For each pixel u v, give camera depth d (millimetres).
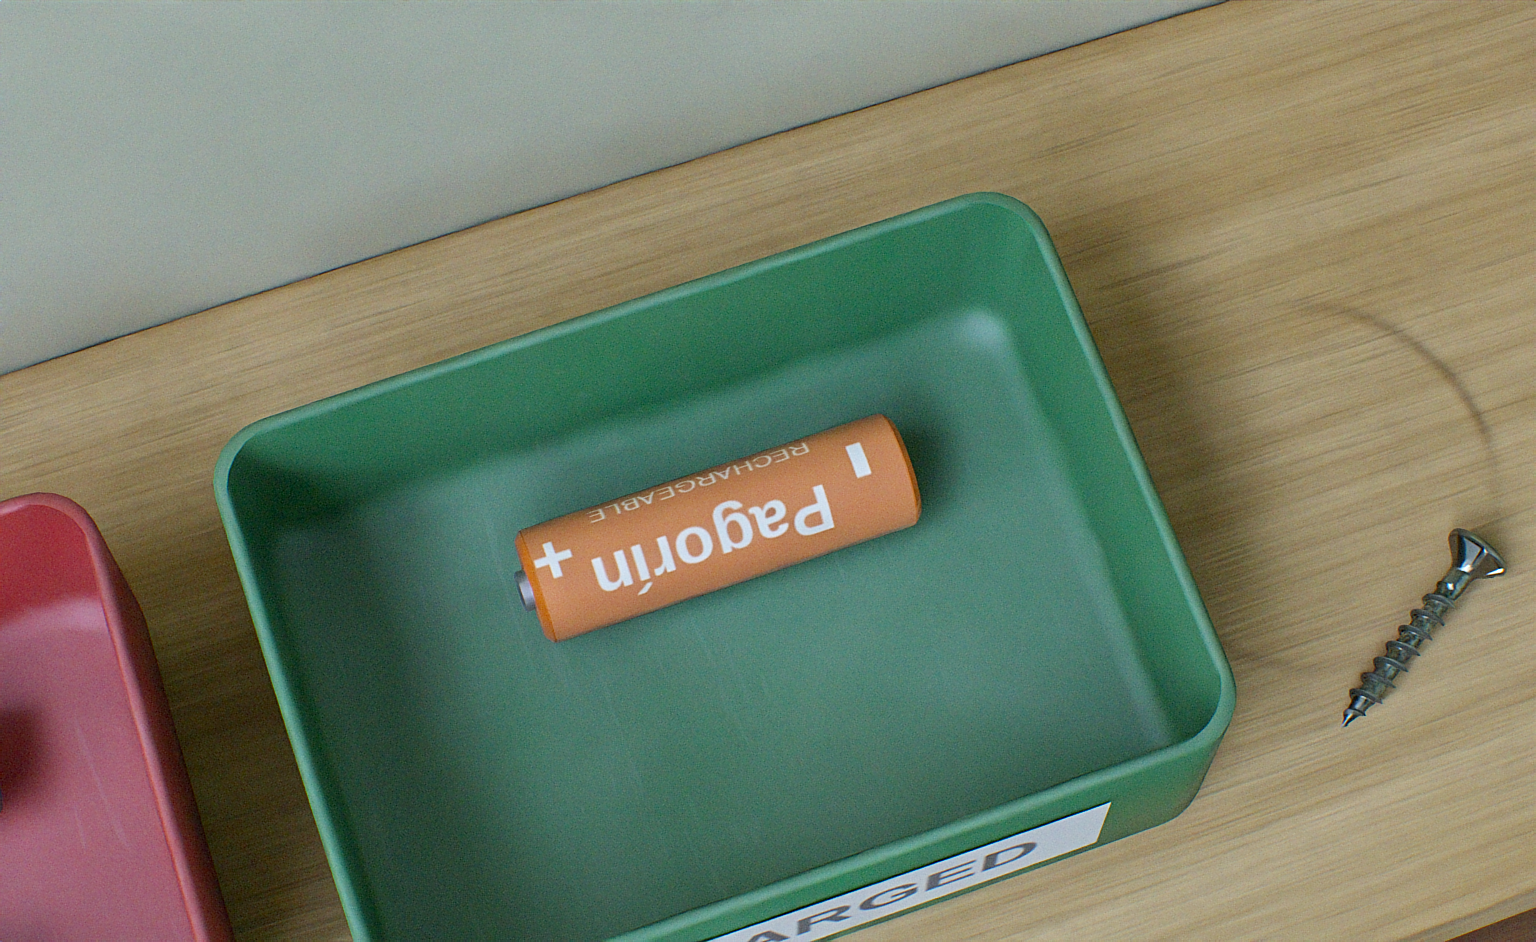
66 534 388
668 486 401
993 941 397
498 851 398
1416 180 435
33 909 394
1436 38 443
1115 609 408
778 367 418
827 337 416
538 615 403
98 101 372
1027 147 437
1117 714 404
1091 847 396
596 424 415
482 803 400
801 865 397
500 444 411
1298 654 410
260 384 424
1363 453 420
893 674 406
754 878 396
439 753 402
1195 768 377
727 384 418
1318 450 421
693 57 412
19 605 405
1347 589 413
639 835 398
